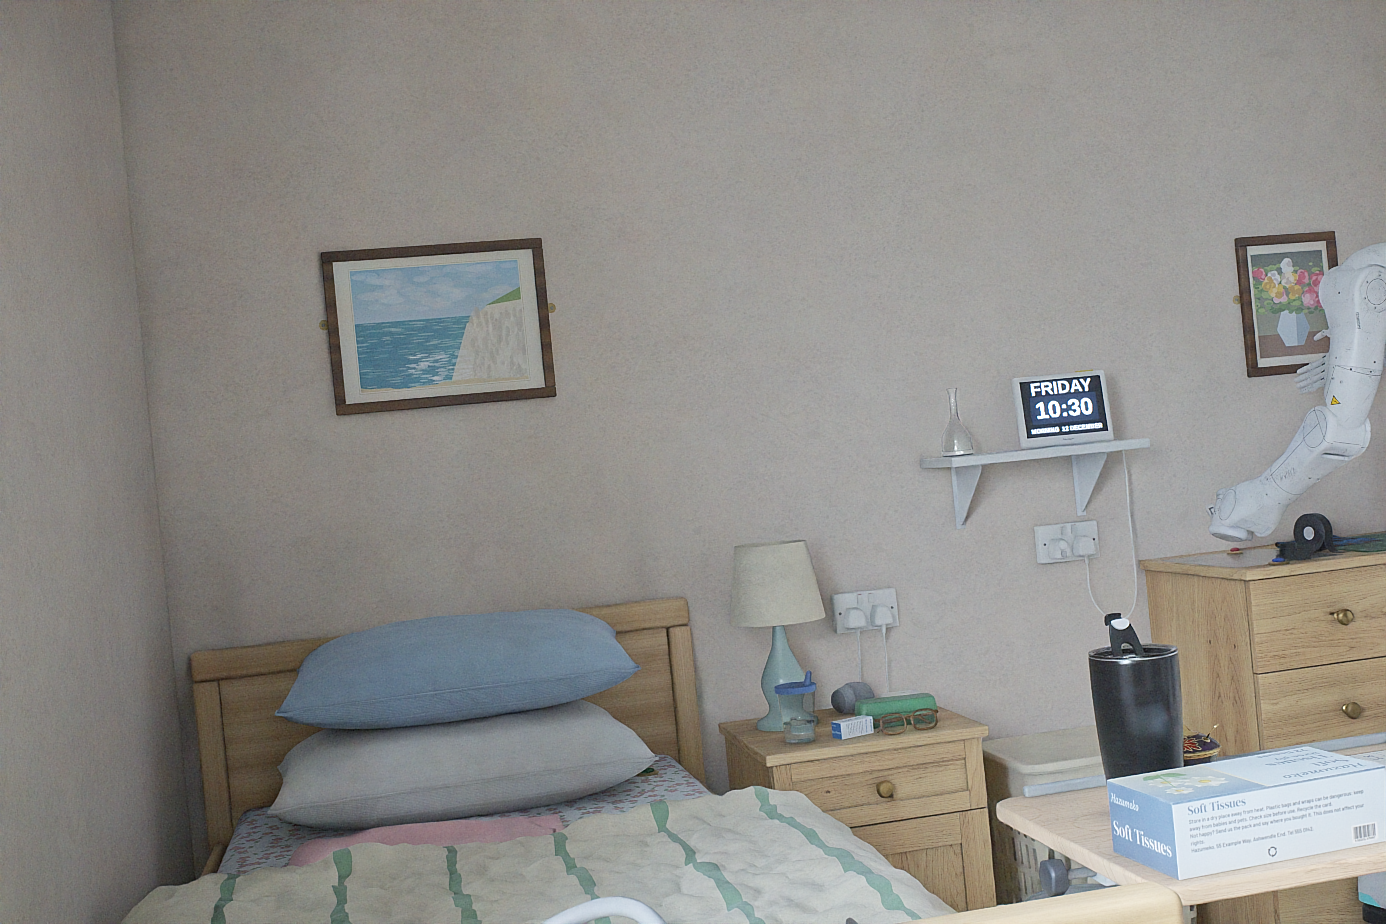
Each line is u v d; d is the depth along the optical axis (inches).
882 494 135.88
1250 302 142.61
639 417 131.62
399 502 127.44
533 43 130.29
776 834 84.75
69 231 96.25
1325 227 145.13
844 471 135.21
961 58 138.01
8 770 68.81
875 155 136.24
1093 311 140.20
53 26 97.16
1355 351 109.38
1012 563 138.24
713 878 77.32
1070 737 133.47
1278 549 127.25
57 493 85.22
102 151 112.19
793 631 134.06
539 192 130.20
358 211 127.16
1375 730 125.20
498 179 129.52
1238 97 143.50
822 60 135.39
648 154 132.13
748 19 134.10
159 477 123.67
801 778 115.81
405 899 79.50
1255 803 54.63
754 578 123.78
